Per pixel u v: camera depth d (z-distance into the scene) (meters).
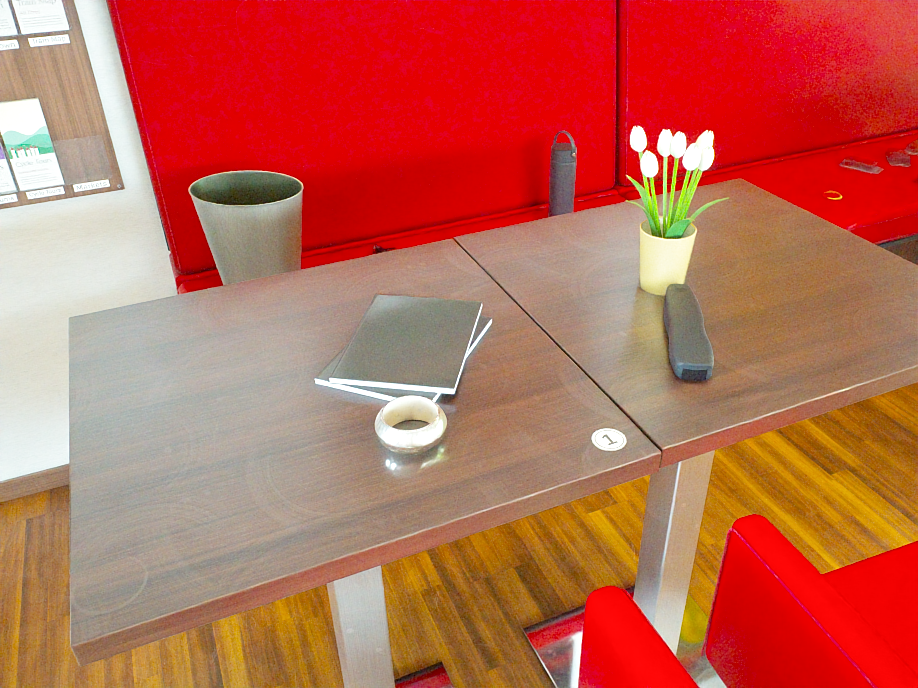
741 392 1.028
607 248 1.390
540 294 1.259
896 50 2.696
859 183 2.469
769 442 2.534
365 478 0.909
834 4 2.526
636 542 2.195
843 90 2.671
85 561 0.815
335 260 2.123
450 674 1.866
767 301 1.222
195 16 1.847
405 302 1.211
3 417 2.278
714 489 2.362
